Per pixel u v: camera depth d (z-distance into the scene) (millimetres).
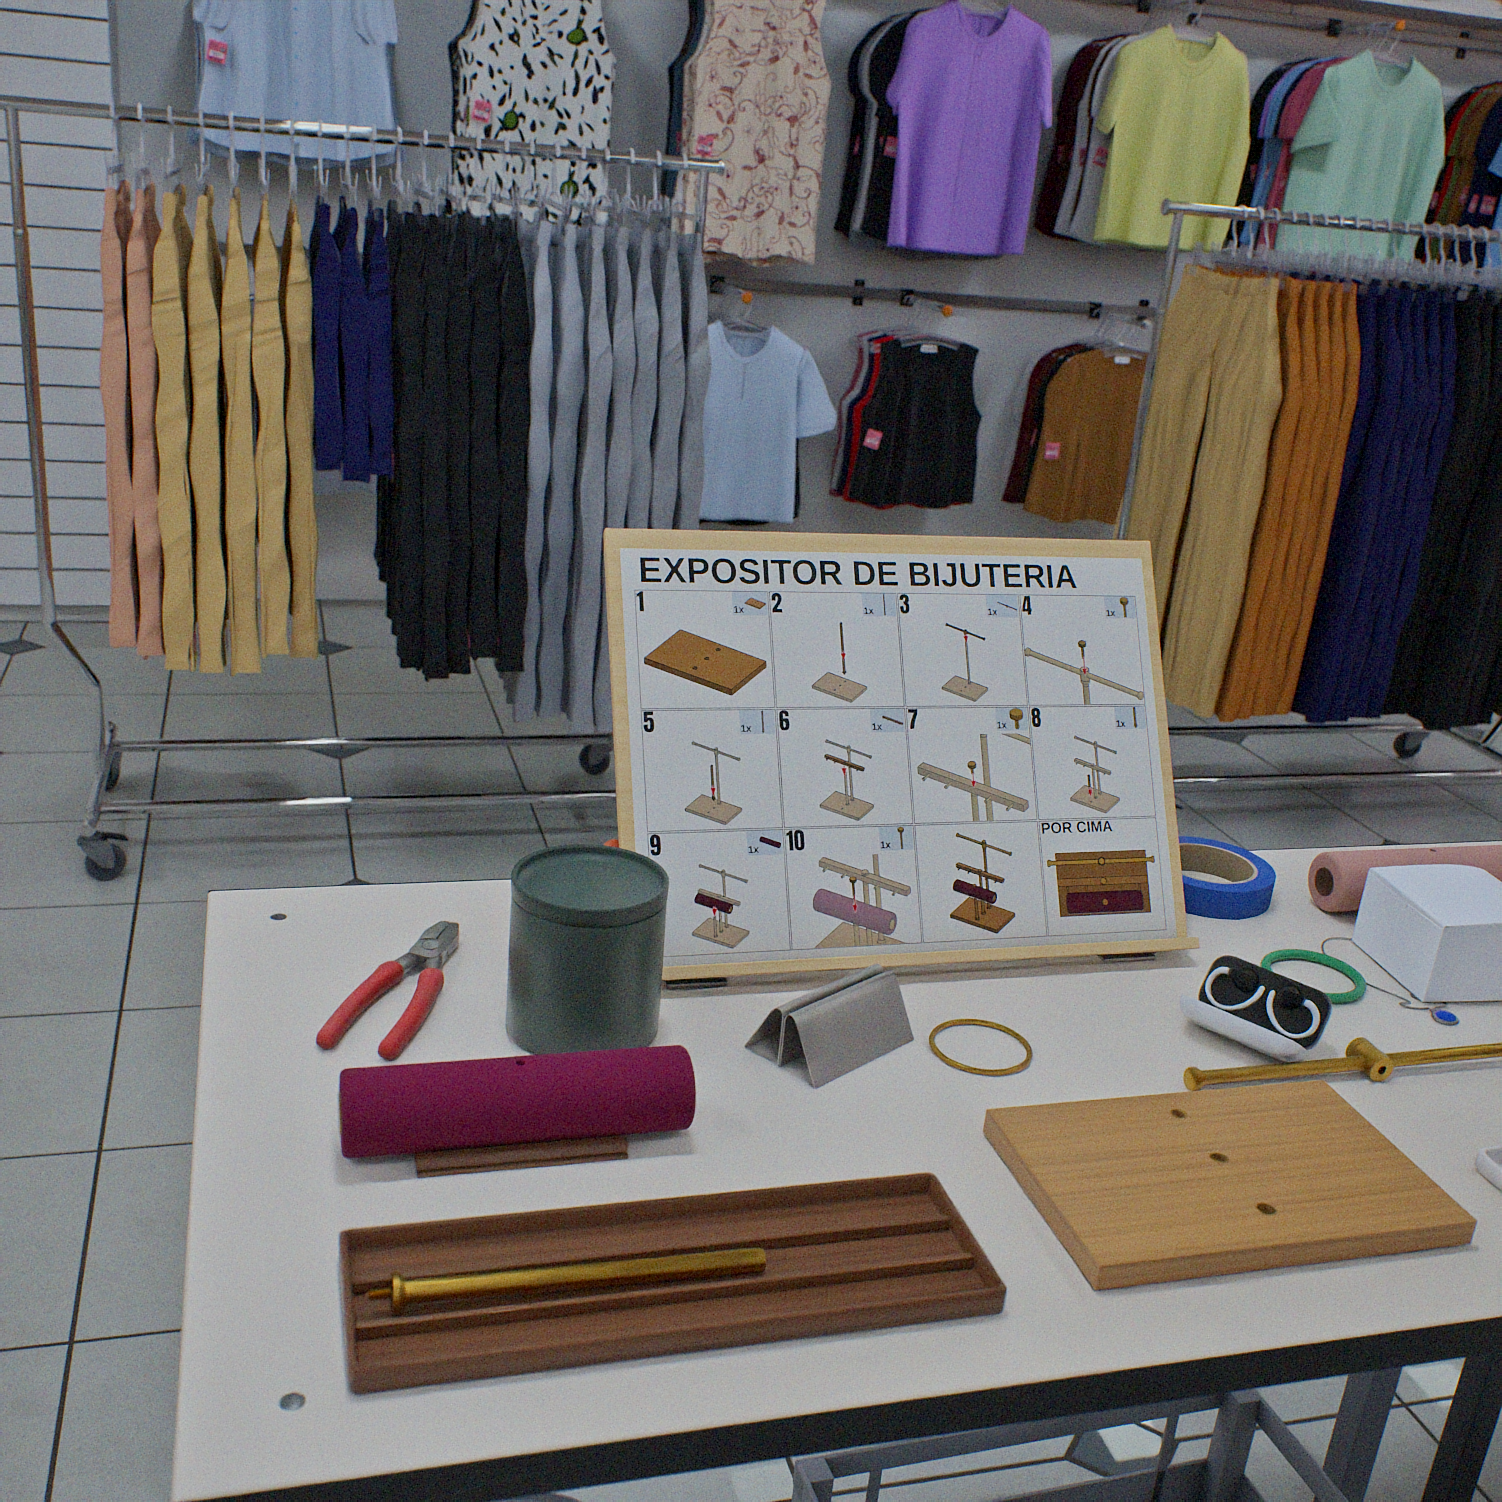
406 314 2855
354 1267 818
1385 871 1261
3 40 3952
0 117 4011
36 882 3043
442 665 2980
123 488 2777
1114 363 5110
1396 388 3417
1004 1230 901
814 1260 855
